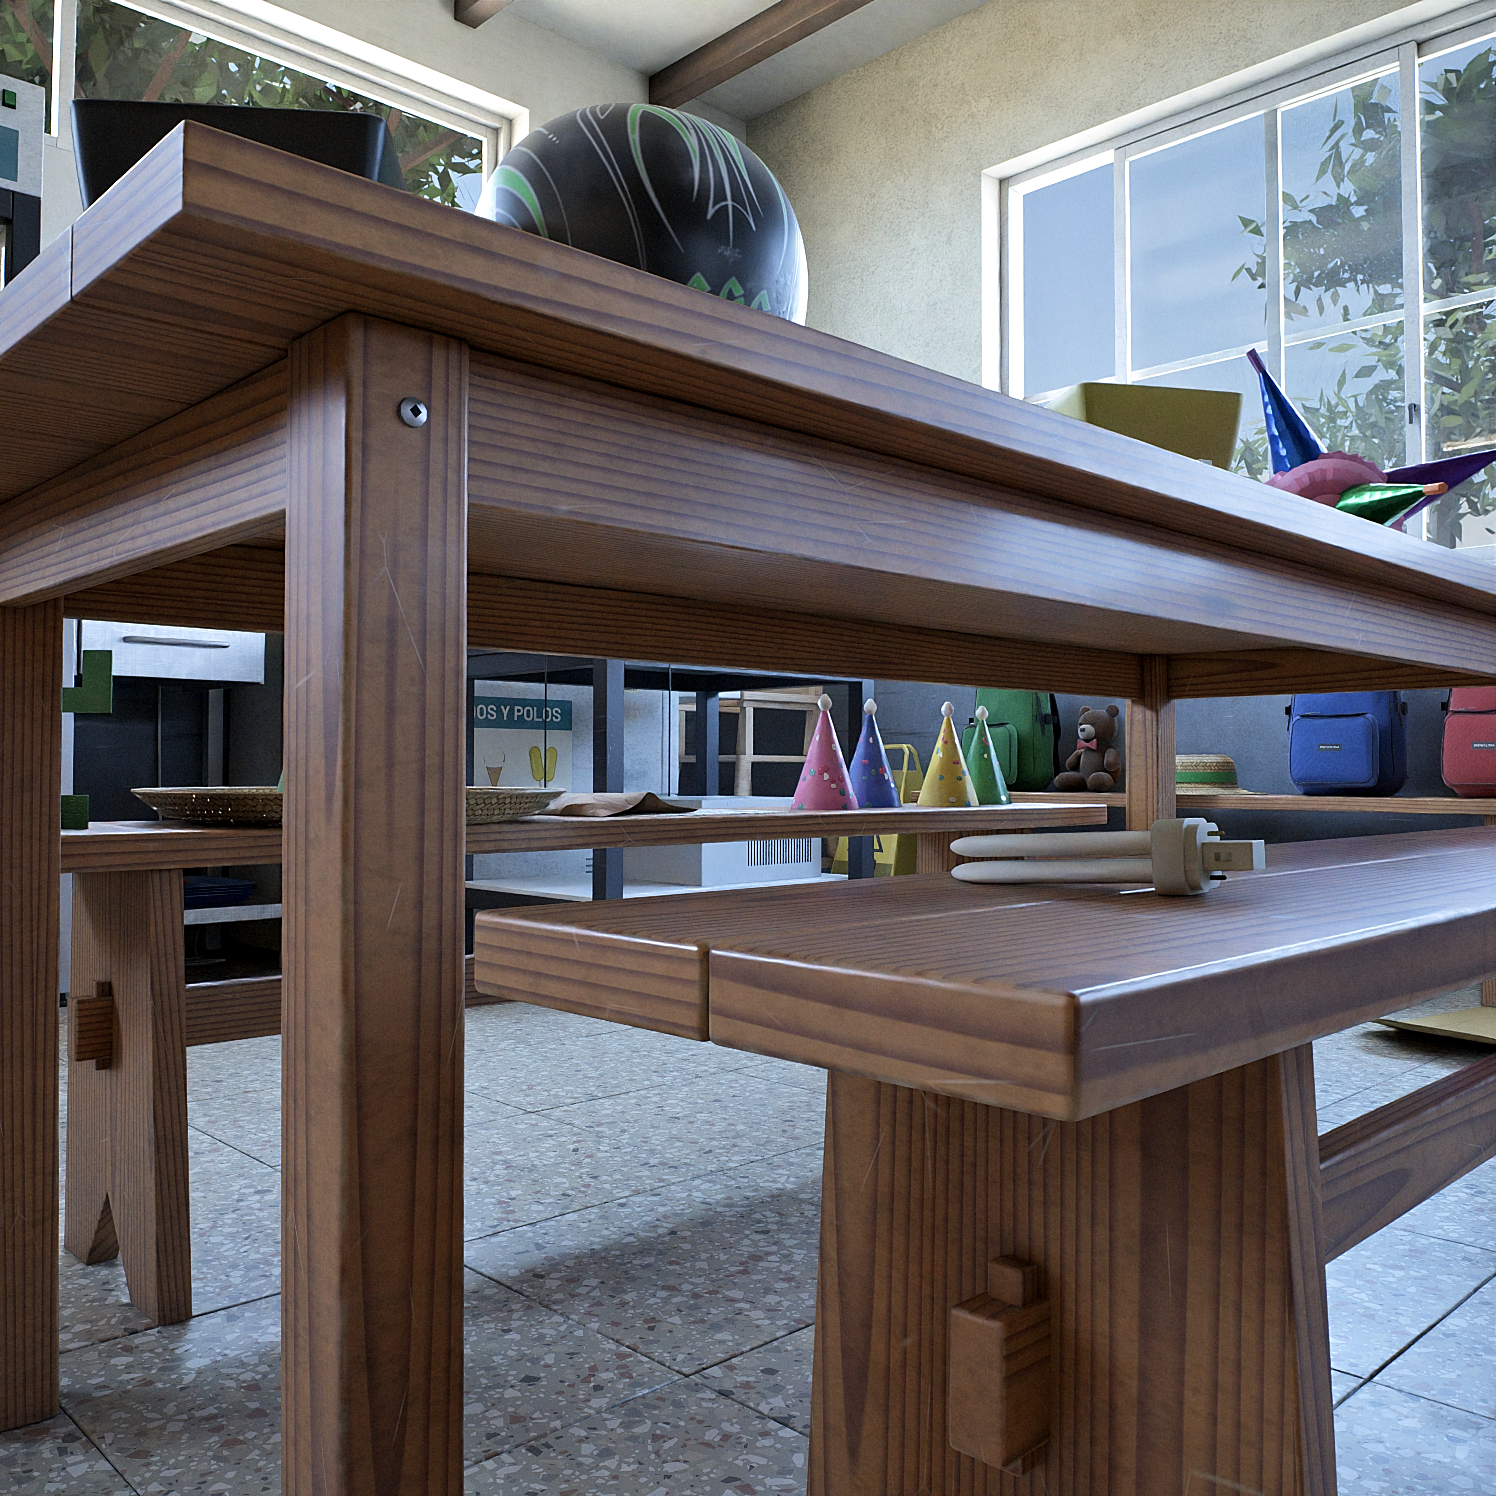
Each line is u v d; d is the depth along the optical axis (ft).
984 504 2.950
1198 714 12.130
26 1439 3.229
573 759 11.937
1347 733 10.143
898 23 14.354
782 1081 7.099
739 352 2.157
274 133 2.602
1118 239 13.174
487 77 13.953
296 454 1.967
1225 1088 1.631
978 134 14.004
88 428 2.512
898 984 1.234
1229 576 3.764
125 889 4.138
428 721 1.938
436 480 1.951
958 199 14.186
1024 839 2.117
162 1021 3.986
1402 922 1.635
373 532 1.880
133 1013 4.075
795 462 2.529
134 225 1.648
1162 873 1.951
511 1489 3.033
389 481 1.898
